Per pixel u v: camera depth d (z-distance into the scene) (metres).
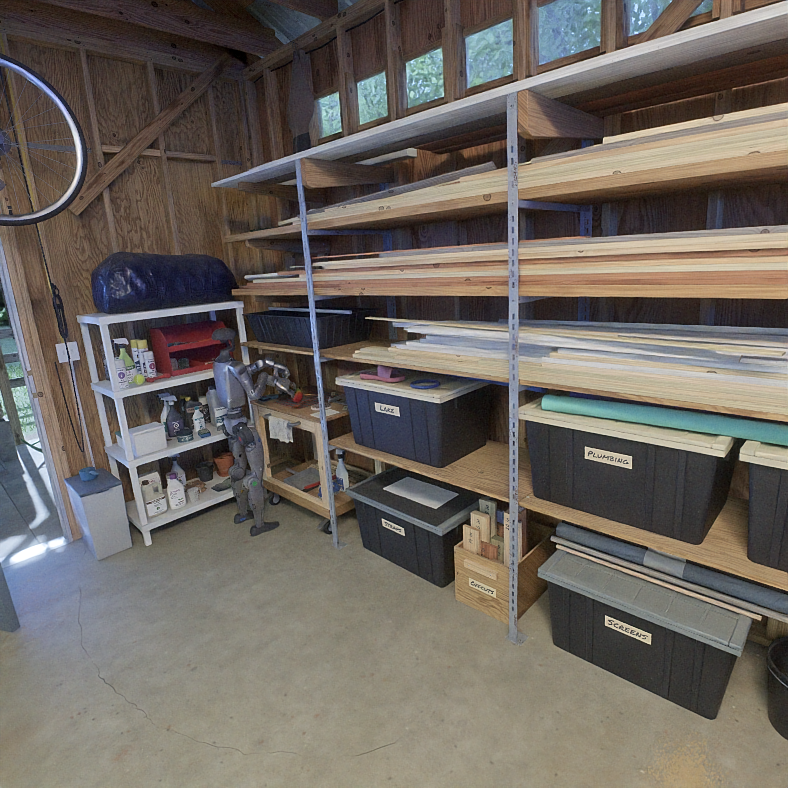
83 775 1.678
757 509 1.499
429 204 2.035
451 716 1.842
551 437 1.934
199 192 3.649
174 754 1.747
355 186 3.161
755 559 1.544
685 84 1.633
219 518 3.458
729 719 1.741
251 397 3.016
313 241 3.426
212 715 1.902
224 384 2.992
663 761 1.614
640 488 1.743
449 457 2.447
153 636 2.346
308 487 3.244
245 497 3.387
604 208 2.124
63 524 3.245
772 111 1.240
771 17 1.152
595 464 1.837
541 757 1.662
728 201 1.885
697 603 1.798
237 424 3.095
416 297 3.087
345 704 1.922
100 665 2.178
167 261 3.078
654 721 1.760
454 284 2.041
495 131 2.157
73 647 2.294
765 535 1.504
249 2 3.242
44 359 3.089
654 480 1.699
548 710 1.839
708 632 1.646
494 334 1.955
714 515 1.757
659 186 1.572
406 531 2.644
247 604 2.544
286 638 2.292
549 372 1.835
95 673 2.134
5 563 3.010
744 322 1.937
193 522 3.422
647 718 1.774
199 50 3.431
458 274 2.020
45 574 2.892
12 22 2.673
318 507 3.138
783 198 1.767
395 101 2.763
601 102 1.801
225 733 1.822
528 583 2.344
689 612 1.762
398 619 2.374
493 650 2.147
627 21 1.949
